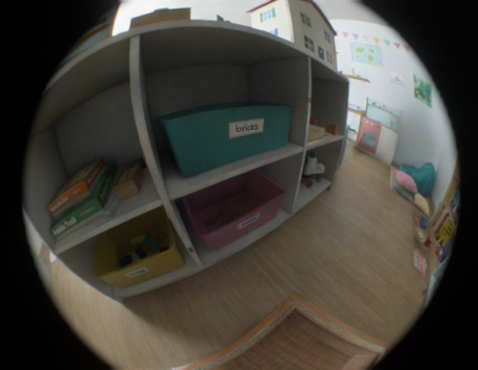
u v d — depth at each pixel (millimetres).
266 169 742
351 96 1621
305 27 268
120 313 282
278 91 471
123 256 477
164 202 291
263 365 188
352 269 460
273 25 299
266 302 428
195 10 910
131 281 360
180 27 116
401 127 997
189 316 371
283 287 473
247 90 605
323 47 367
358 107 1491
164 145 531
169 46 185
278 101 496
